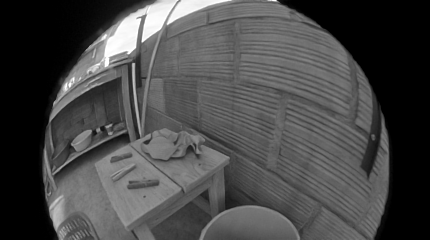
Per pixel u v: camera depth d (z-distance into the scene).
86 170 1.026
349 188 0.255
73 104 0.918
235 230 0.473
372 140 0.165
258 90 0.368
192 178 0.355
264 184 0.481
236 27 0.302
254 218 0.444
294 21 0.170
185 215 0.768
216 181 0.438
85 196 0.793
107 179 0.340
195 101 0.586
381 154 0.147
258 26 0.254
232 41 0.338
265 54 0.296
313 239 0.385
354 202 0.248
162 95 0.784
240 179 0.563
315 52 0.196
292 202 0.417
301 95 0.284
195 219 0.751
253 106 0.403
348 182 0.255
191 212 0.785
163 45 0.589
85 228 0.376
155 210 0.291
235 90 0.424
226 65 0.402
